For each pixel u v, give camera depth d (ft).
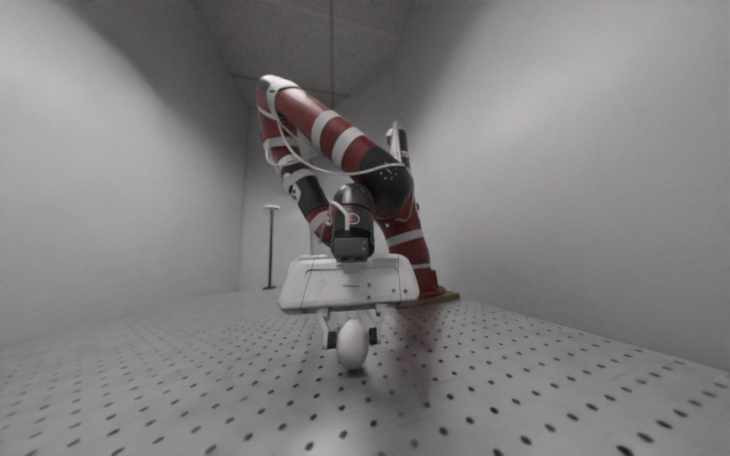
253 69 5.210
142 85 2.769
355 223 0.853
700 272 0.969
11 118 1.619
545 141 1.647
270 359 0.832
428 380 0.603
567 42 1.475
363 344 0.689
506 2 1.962
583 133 1.399
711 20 0.921
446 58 2.981
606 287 1.306
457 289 2.896
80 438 0.489
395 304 0.859
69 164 1.969
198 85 3.962
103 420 0.545
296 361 0.790
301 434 0.448
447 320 1.126
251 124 6.312
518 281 1.930
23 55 1.694
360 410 0.505
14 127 1.633
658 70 1.073
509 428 0.421
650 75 1.100
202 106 4.066
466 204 2.642
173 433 0.481
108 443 0.467
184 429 0.490
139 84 2.726
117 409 0.587
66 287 1.918
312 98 1.381
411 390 0.564
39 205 1.758
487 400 0.504
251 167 6.029
